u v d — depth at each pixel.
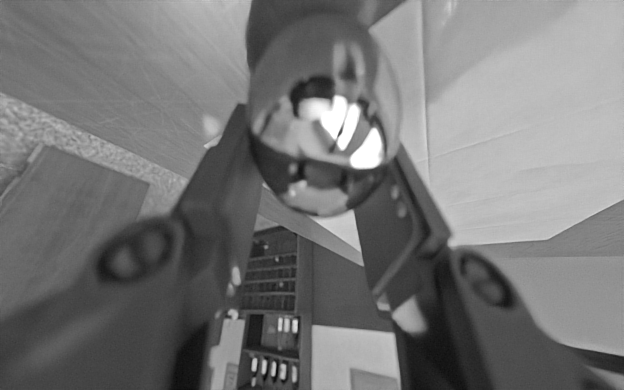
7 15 0.061
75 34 0.063
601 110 0.084
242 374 2.500
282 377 2.195
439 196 0.146
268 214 0.183
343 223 0.200
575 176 0.123
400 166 0.053
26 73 0.075
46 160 1.365
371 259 0.062
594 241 0.228
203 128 0.092
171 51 0.065
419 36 0.060
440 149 0.102
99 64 0.070
